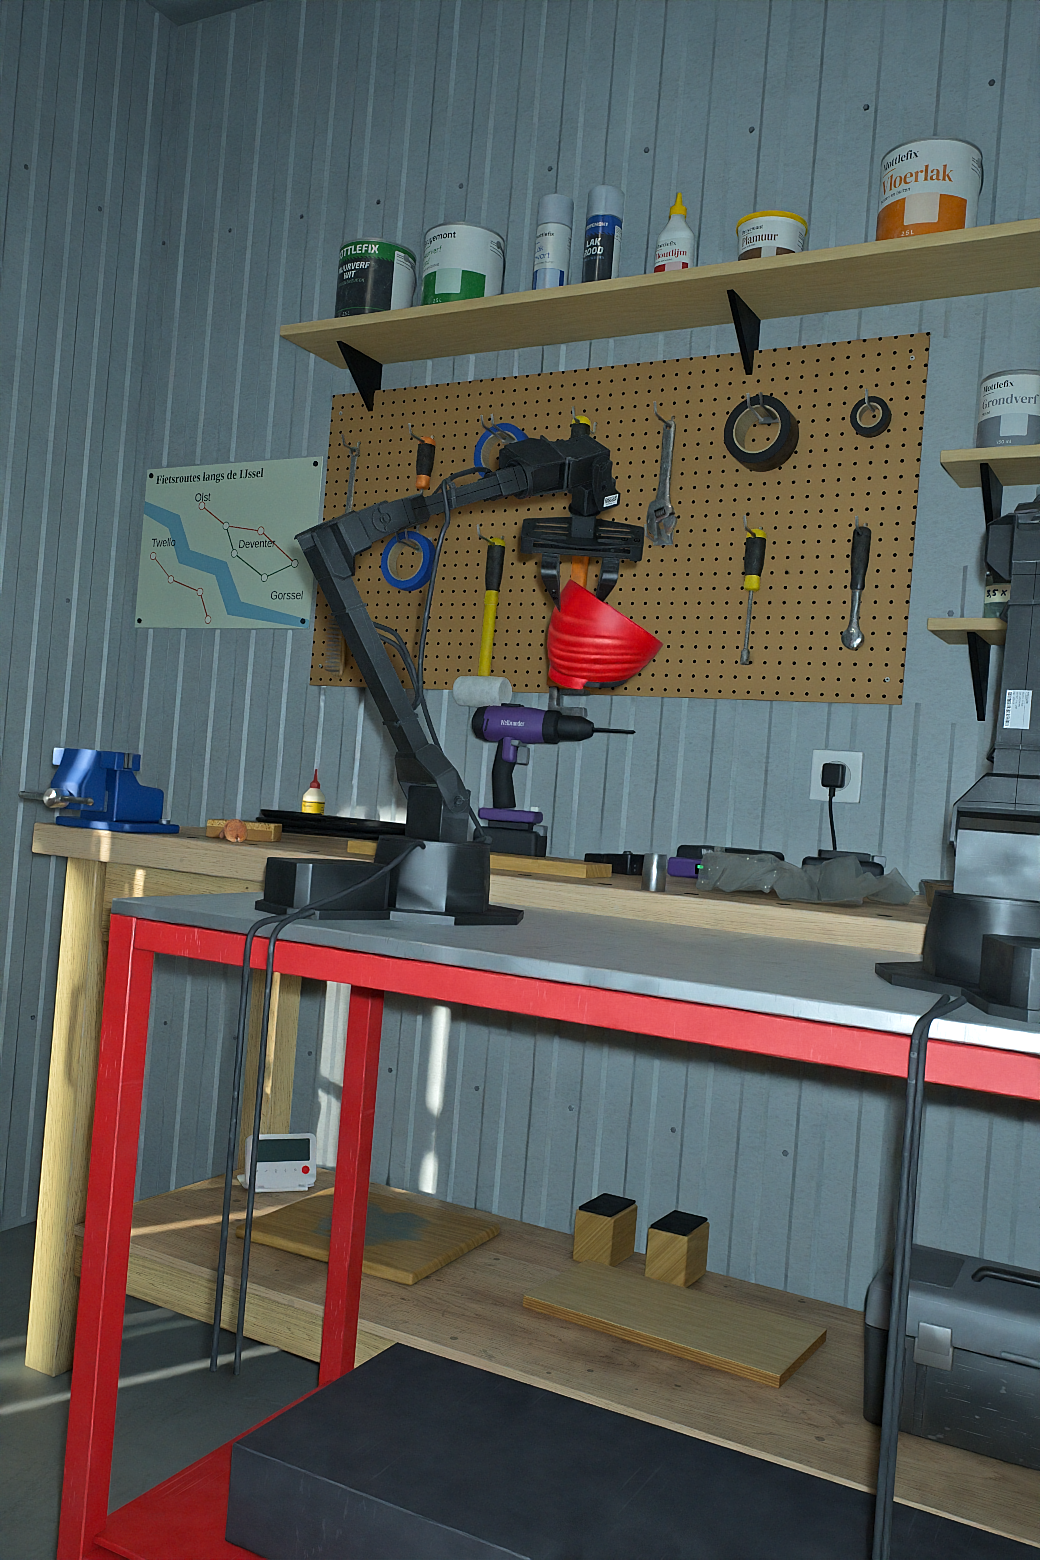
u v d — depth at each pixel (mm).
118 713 2921
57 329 2709
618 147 2374
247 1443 1323
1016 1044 915
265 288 2781
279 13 2800
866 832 2098
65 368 2726
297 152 2757
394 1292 1939
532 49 2475
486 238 2351
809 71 2208
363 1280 1976
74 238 2725
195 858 1948
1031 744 1152
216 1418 2012
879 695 2076
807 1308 2006
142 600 2913
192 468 2858
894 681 2065
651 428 2295
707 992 1022
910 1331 1614
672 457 2258
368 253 2435
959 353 2064
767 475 2185
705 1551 1196
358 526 1315
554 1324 1868
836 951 1363
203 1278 1989
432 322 2362
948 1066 937
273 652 2716
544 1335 1826
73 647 2791
